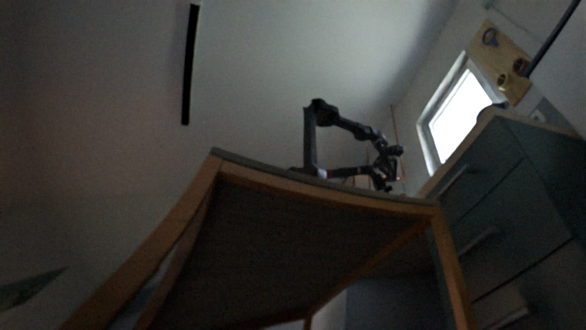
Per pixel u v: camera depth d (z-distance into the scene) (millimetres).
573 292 294
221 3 1802
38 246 2170
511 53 1444
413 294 1055
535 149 537
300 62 2223
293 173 382
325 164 2933
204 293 521
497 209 479
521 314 304
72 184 2293
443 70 2112
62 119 1948
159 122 2155
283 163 2787
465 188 586
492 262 427
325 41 2184
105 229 2297
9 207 2276
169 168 2464
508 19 1571
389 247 555
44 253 2151
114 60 1790
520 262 379
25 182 2179
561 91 515
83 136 2060
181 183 2616
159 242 221
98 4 1590
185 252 385
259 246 468
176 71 1956
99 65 1787
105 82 1860
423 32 2359
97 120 2010
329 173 1015
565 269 313
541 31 1313
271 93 2303
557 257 330
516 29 1499
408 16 2249
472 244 442
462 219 550
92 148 2139
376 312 921
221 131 2378
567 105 490
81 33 1659
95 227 2292
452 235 554
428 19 2307
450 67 2031
